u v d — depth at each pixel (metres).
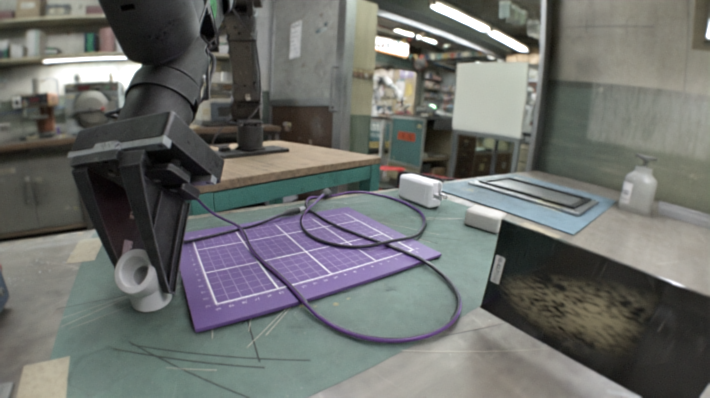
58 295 0.190
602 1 0.683
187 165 0.200
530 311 0.175
